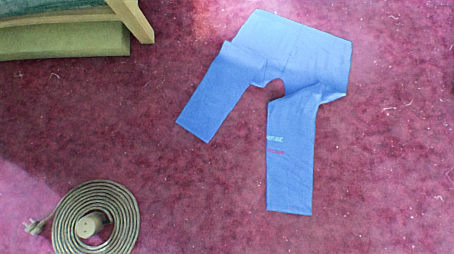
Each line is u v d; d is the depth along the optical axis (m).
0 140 0.533
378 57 0.546
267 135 0.515
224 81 0.542
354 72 0.540
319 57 0.547
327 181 0.495
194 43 0.567
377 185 0.491
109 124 0.533
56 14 0.455
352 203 0.486
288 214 0.485
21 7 0.433
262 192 0.494
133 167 0.513
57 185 0.510
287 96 0.518
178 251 0.477
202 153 0.514
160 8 0.588
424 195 0.485
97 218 0.471
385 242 0.471
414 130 0.511
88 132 0.531
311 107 0.514
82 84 0.554
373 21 0.563
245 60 0.540
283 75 0.541
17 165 0.521
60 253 0.478
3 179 0.516
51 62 0.567
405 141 0.507
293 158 0.503
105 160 0.518
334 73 0.538
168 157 0.515
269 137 0.514
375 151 0.505
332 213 0.483
